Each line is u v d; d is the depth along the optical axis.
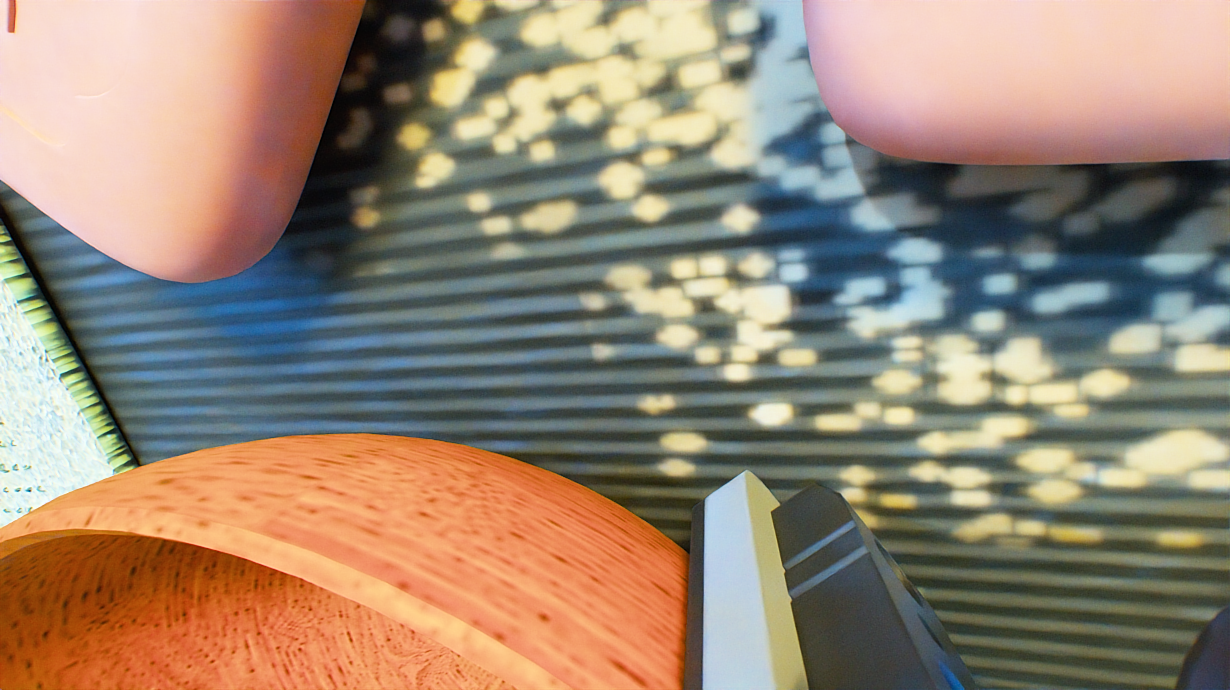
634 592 0.054
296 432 0.122
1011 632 0.092
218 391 0.125
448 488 0.057
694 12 0.073
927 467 0.085
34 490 0.152
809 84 0.072
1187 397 0.073
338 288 0.105
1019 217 0.071
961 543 0.089
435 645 0.120
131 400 0.134
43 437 0.141
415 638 0.119
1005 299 0.075
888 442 0.086
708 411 0.093
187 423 0.131
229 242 0.084
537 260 0.092
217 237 0.082
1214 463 0.075
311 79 0.076
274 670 0.113
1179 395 0.073
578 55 0.079
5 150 0.078
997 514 0.085
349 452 0.061
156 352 0.126
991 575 0.089
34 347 0.128
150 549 0.086
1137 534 0.081
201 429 0.131
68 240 0.121
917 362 0.081
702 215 0.082
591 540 0.057
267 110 0.074
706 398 0.092
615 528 0.063
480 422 0.107
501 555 0.050
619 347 0.093
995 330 0.076
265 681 0.112
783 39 0.071
